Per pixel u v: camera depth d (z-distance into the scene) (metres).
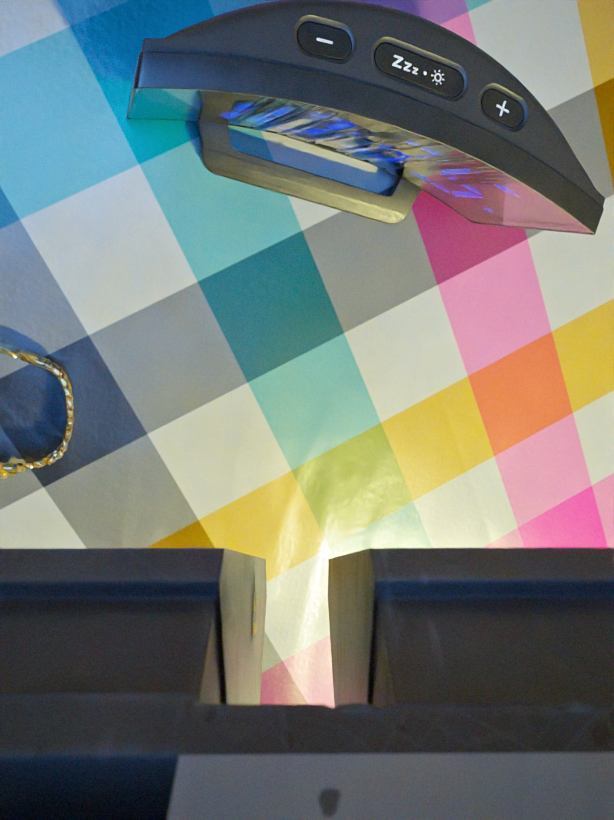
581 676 0.053
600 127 0.337
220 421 0.331
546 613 0.060
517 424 0.383
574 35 0.317
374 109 0.203
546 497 0.407
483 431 0.378
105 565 0.062
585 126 0.334
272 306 0.319
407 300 0.338
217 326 0.314
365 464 0.363
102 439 0.317
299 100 0.196
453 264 0.339
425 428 0.366
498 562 0.063
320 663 0.400
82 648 0.055
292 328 0.325
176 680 0.052
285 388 0.335
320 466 0.355
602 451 0.408
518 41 0.311
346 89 0.198
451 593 0.061
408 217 0.324
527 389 0.377
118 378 0.309
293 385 0.335
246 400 0.331
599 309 0.373
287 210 0.306
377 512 0.375
